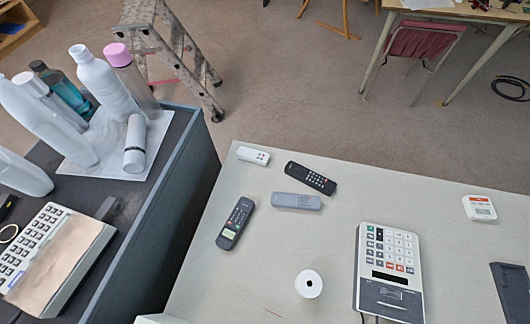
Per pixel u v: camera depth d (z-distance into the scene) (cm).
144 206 51.8
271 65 224.3
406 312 51.7
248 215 66.1
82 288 44.7
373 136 177.5
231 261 61.7
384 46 176.6
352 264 60.9
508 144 171.6
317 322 54.4
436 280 58.6
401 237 60.0
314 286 53.3
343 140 176.0
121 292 49.1
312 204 67.3
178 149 59.8
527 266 59.9
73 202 54.1
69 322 41.9
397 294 53.4
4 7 231.7
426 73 214.5
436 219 66.7
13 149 176.8
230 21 267.3
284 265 61.0
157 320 46.5
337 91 204.0
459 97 197.7
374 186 72.4
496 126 180.6
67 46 246.6
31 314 42.6
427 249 62.5
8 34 244.6
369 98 198.8
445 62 222.3
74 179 57.3
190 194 72.4
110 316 47.2
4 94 40.6
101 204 53.7
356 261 59.1
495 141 173.2
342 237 64.5
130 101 63.4
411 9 133.6
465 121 183.8
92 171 58.2
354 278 58.0
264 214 68.3
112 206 53.4
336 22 262.4
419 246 62.9
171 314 55.7
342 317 54.9
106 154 60.8
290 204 67.4
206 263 61.6
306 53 233.3
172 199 62.2
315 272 54.8
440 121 184.2
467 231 64.8
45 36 257.4
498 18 128.3
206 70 187.0
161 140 62.9
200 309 56.2
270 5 285.1
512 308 54.0
